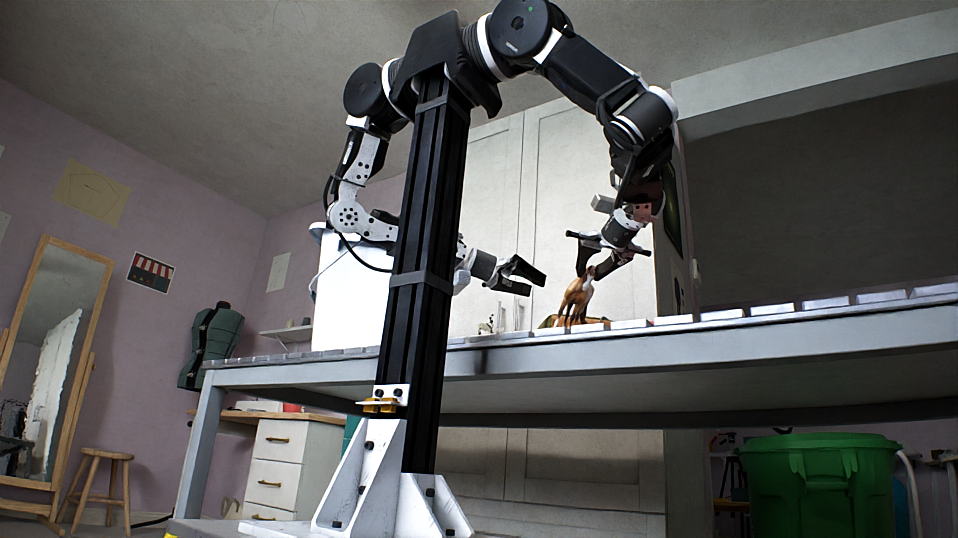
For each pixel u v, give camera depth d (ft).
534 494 4.949
